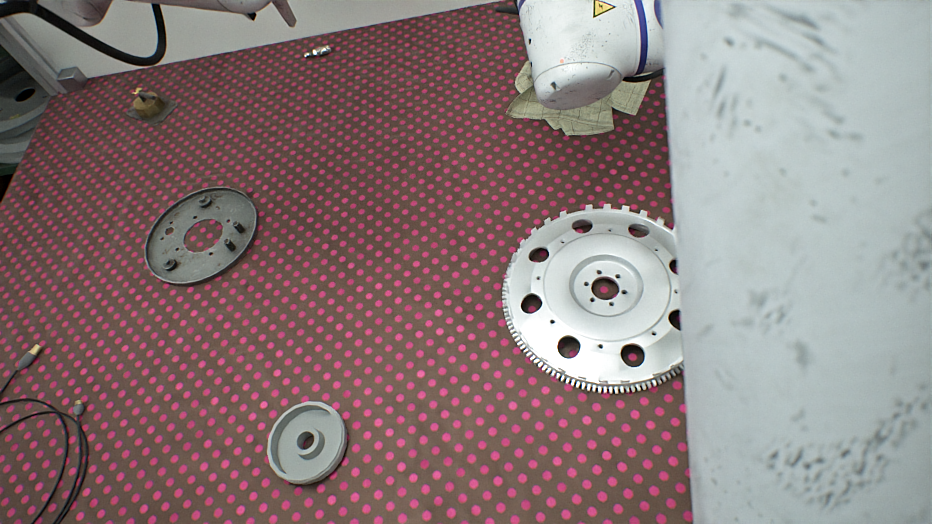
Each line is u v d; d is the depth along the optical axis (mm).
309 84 1154
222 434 777
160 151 1114
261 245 946
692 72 168
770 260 164
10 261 1016
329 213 961
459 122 1029
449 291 843
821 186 147
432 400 757
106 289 947
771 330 172
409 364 790
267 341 845
